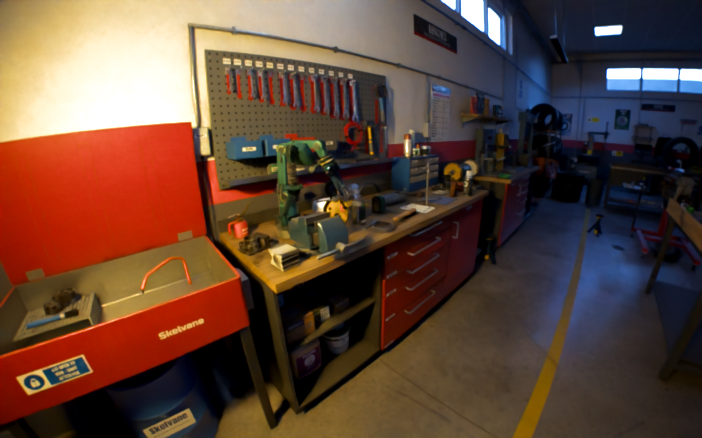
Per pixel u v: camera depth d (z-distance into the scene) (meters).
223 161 1.302
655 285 1.681
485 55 3.303
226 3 1.151
